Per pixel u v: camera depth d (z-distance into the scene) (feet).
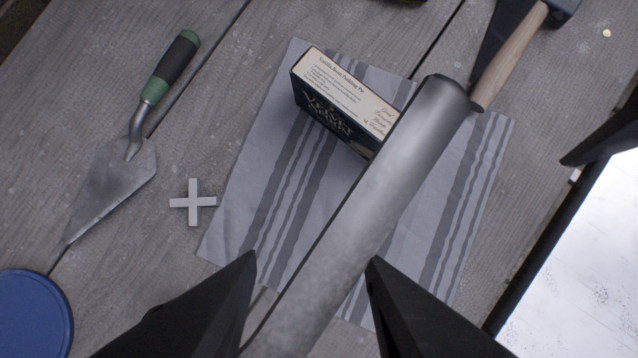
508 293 1.487
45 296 1.466
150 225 1.506
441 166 1.483
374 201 0.404
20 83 1.593
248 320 1.452
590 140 0.327
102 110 1.566
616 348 1.342
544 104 1.500
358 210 0.403
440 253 1.448
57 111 1.573
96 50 1.596
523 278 1.455
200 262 1.482
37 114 1.575
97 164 1.478
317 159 1.505
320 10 1.578
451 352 0.273
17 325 1.458
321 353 1.429
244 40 1.576
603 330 1.350
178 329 0.294
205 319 0.308
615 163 1.414
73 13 1.619
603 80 1.502
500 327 1.369
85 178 1.537
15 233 1.522
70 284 1.492
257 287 1.464
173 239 1.496
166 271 1.483
